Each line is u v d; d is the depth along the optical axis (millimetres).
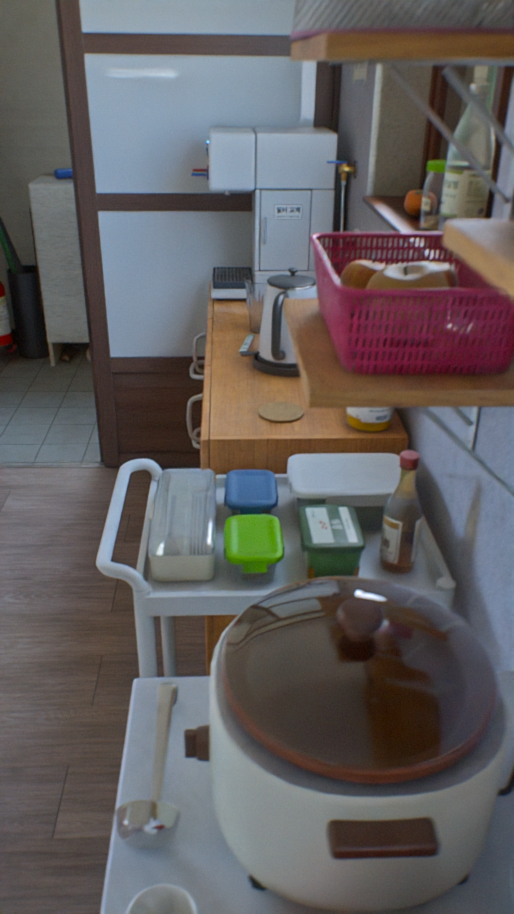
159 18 2371
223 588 1236
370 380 823
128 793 726
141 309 2799
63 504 2830
